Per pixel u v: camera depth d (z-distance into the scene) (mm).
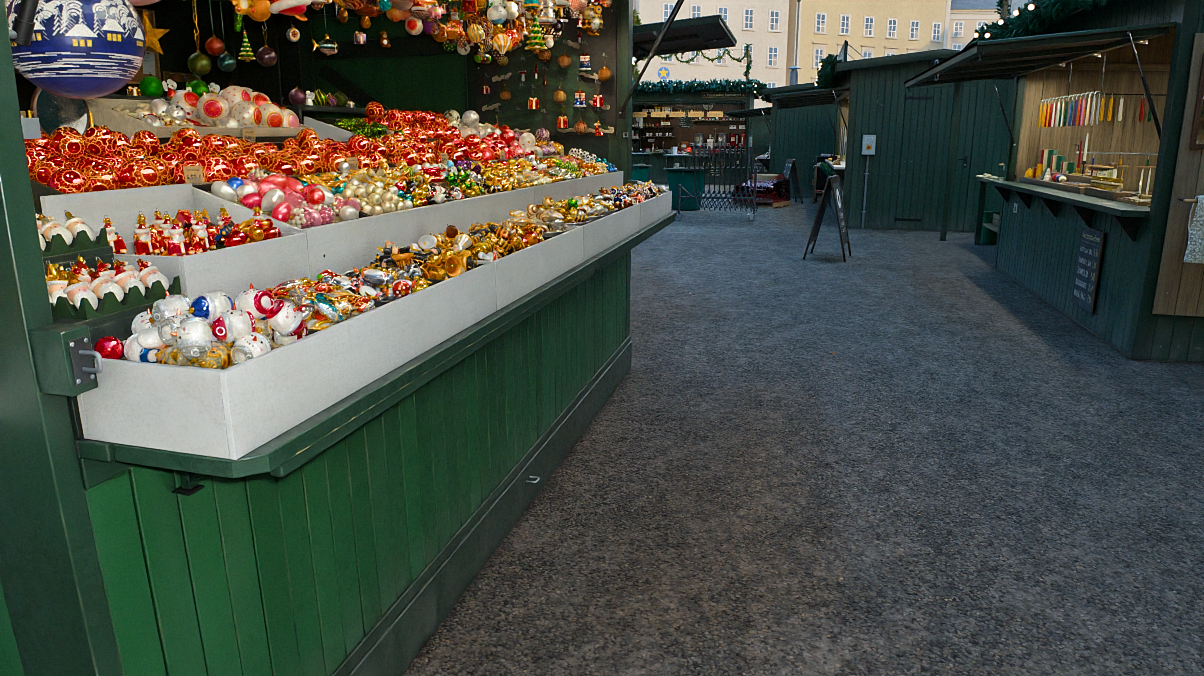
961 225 10912
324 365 1070
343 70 4388
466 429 2198
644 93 21987
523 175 2769
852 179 11145
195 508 1176
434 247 1555
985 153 10603
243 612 1300
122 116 1724
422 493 1947
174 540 1136
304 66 4423
